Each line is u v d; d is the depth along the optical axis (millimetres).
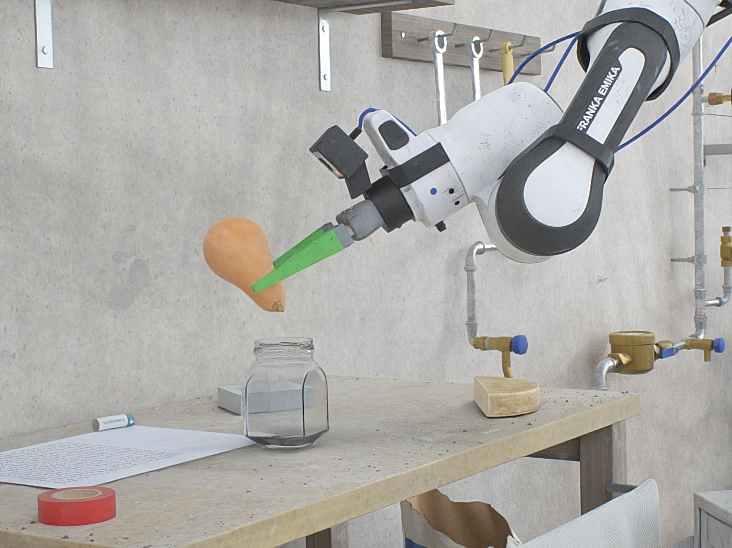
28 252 1617
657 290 3198
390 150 1430
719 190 3531
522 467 2651
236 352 1935
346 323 2157
